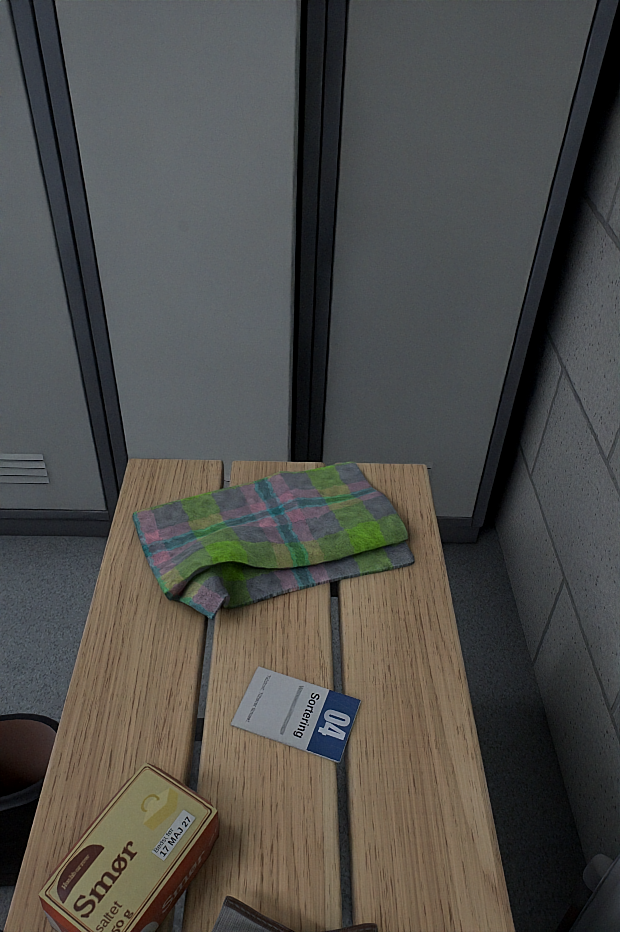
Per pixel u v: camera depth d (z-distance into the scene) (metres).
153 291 1.008
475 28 0.834
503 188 0.944
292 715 0.592
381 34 0.836
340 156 0.917
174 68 0.827
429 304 1.044
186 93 0.840
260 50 0.796
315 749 0.572
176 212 0.930
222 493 0.771
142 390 1.118
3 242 0.983
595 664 0.940
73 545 1.324
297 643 0.644
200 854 0.493
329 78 0.863
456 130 0.900
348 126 0.896
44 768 0.932
